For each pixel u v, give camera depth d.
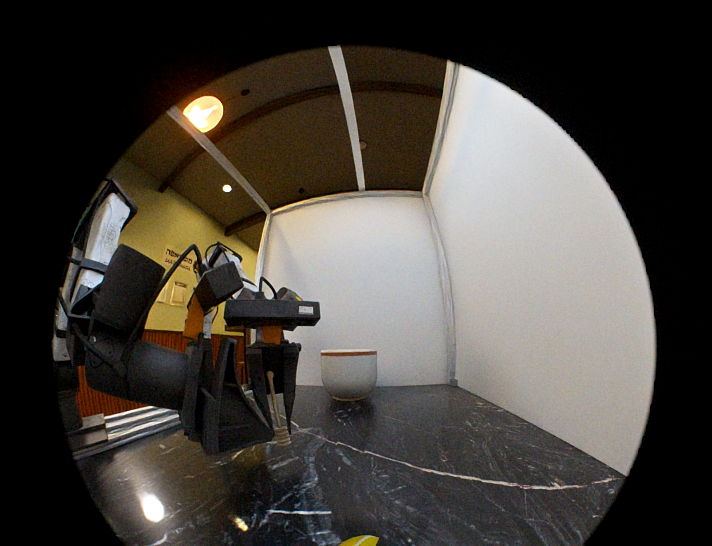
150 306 0.063
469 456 0.188
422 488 0.149
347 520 0.112
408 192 0.653
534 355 0.223
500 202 0.212
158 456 0.109
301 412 0.423
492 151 0.124
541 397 0.191
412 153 0.960
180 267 1.263
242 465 0.178
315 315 0.213
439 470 0.176
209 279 0.089
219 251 0.301
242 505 0.106
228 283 0.104
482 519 0.075
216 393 0.101
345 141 0.863
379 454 0.236
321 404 0.494
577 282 0.091
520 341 0.269
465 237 0.439
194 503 0.076
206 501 0.089
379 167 1.239
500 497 0.091
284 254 0.772
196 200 1.048
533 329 0.224
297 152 0.937
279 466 0.195
